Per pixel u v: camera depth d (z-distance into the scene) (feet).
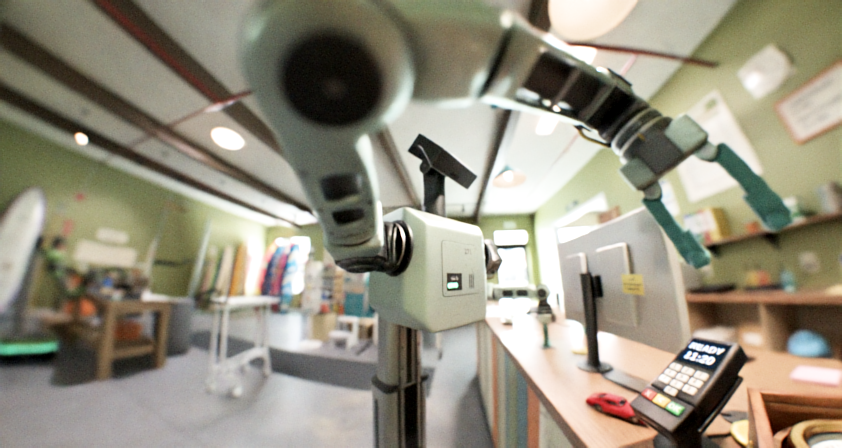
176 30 3.443
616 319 1.517
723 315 3.678
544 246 17.316
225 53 4.474
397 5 0.271
